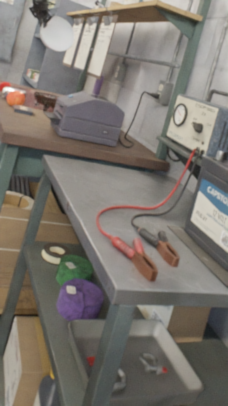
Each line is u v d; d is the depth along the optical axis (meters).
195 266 0.841
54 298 1.093
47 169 1.260
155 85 1.943
